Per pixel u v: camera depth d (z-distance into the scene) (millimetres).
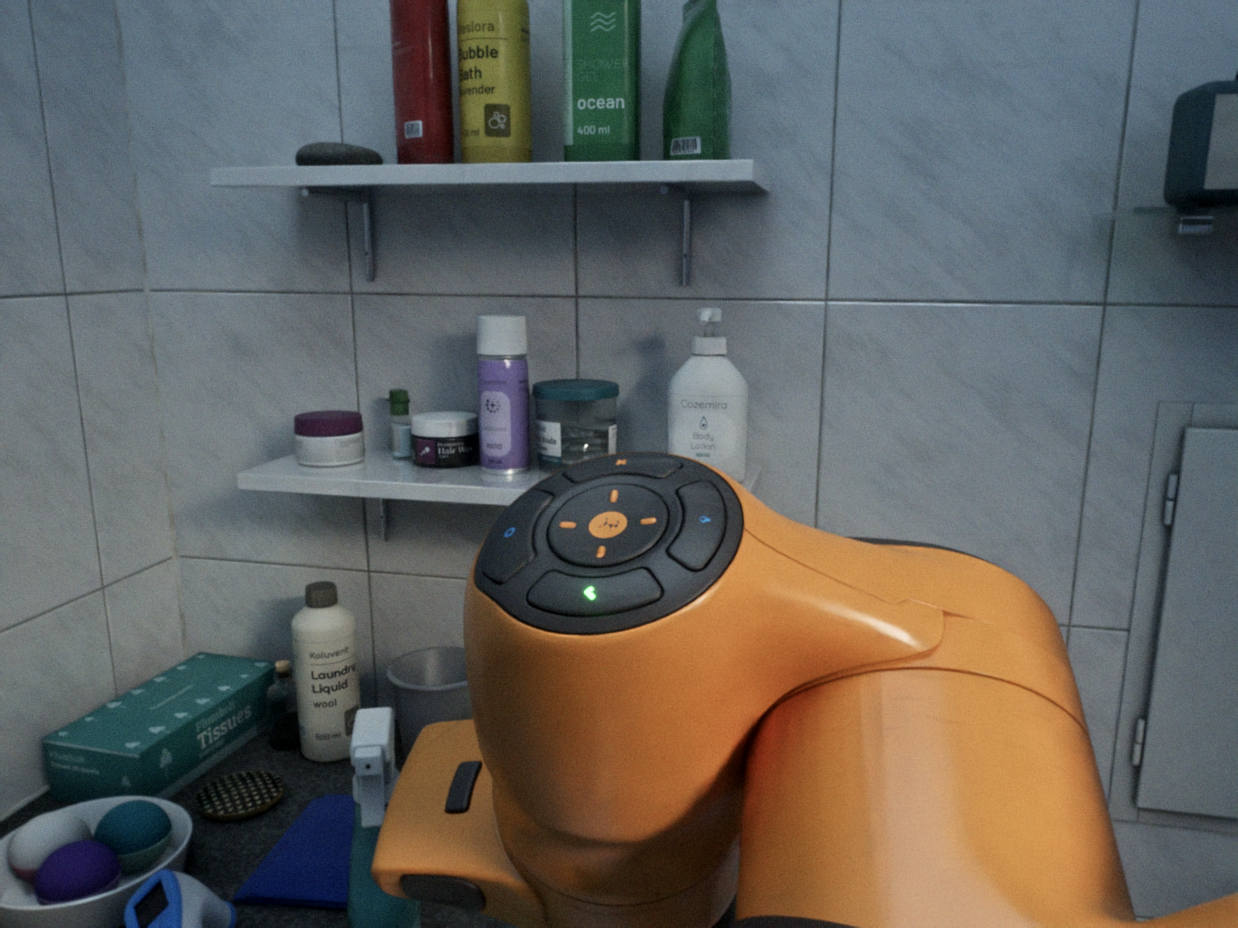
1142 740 978
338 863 874
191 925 708
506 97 880
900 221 931
